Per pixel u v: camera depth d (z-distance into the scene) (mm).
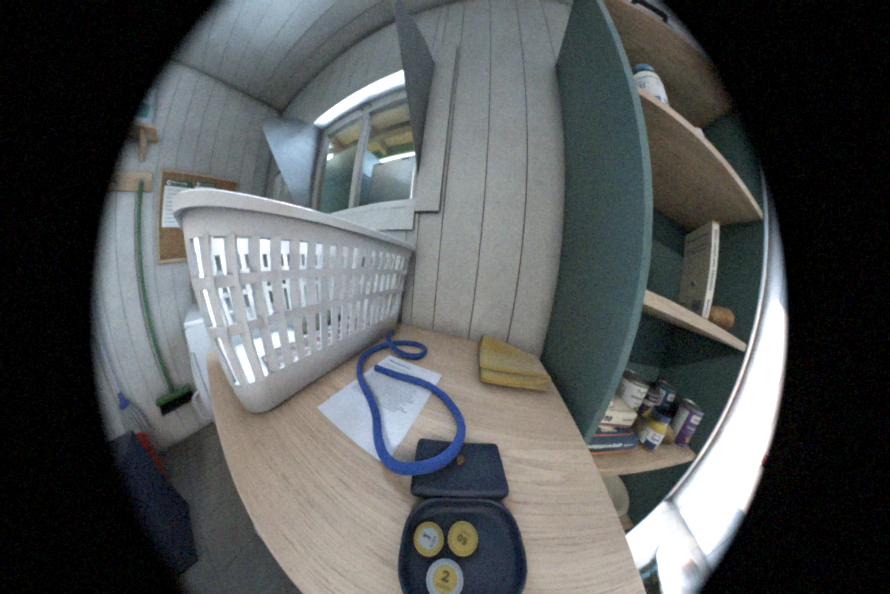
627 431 185
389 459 122
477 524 84
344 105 437
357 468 117
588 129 163
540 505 92
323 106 440
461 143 362
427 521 86
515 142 317
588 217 220
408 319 523
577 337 250
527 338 421
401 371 283
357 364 261
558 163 294
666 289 220
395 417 186
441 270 459
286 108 538
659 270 224
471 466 125
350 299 249
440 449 141
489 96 297
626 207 120
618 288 149
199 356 262
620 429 196
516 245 384
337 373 241
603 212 174
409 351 359
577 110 176
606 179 151
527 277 391
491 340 366
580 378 218
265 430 108
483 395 247
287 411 143
